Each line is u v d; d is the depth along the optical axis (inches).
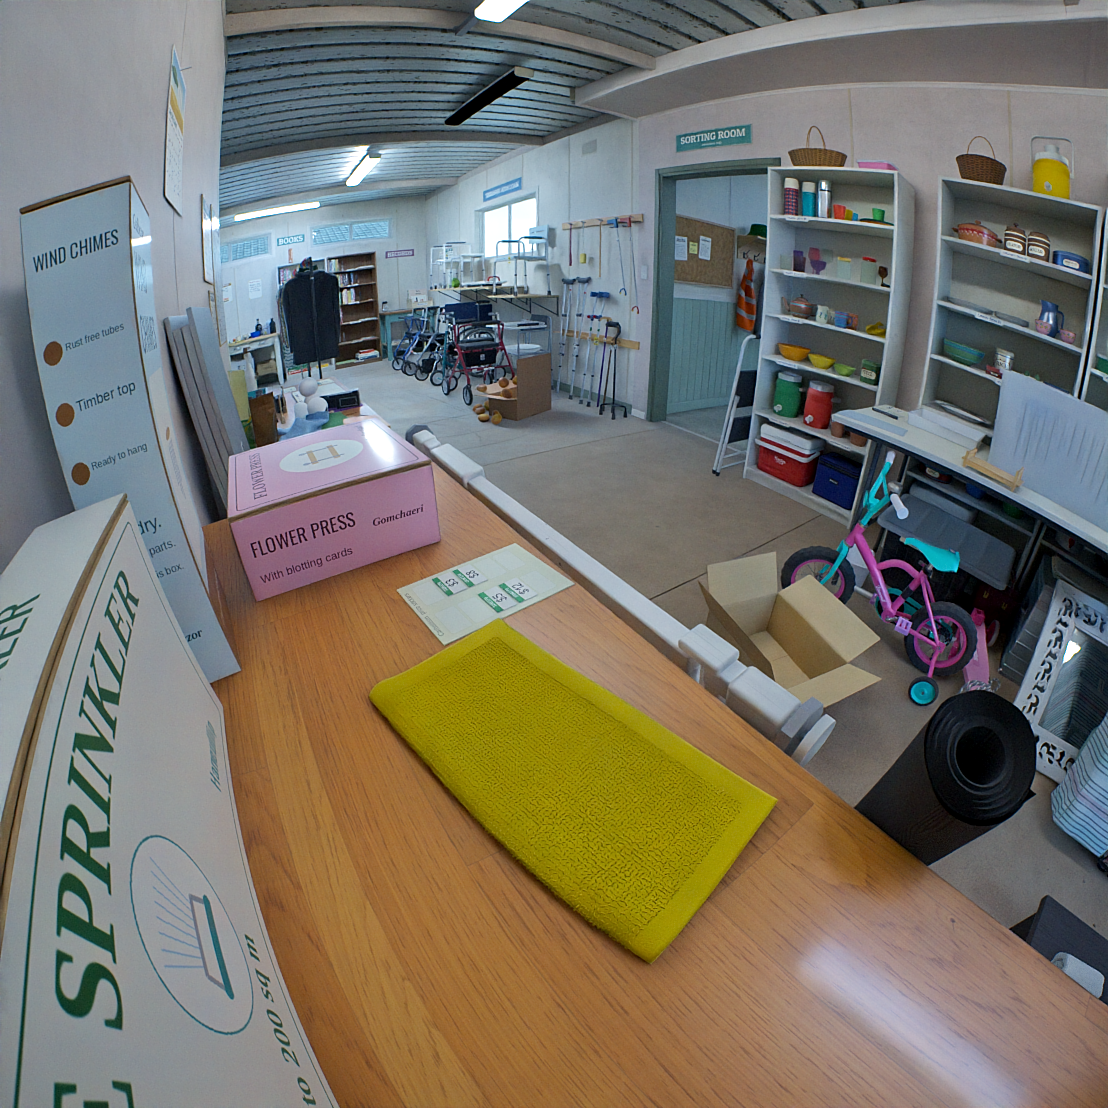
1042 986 3.28
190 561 10.60
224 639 12.00
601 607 16.01
